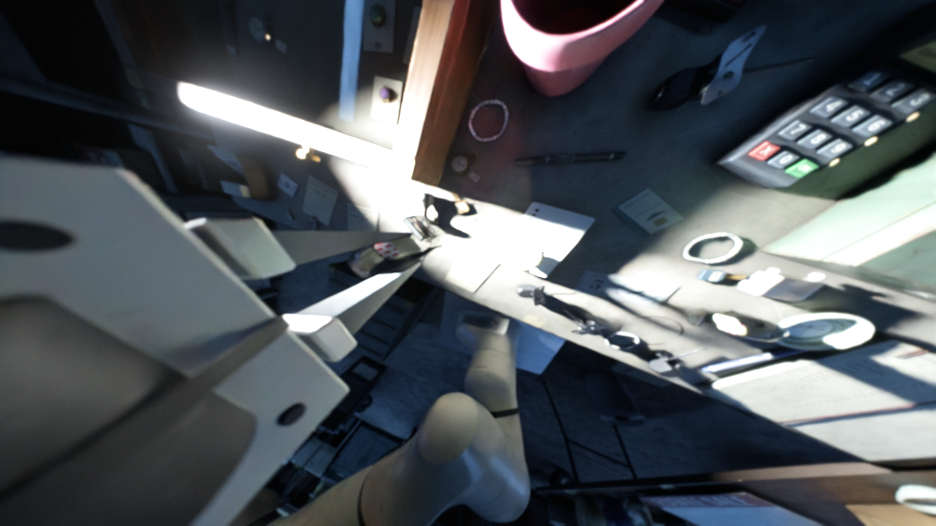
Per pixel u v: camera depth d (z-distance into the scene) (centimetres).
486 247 38.4
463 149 30.8
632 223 29.4
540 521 196.0
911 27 15.6
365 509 22.1
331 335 7.2
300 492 297.4
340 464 305.4
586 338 42.9
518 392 179.4
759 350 34.0
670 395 131.7
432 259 43.6
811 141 19.2
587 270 35.1
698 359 38.1
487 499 21.7
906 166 19.7
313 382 5.9
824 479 44.6
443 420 23.3
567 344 133.9
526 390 174.4
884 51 16.1
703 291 31.7
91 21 79.4
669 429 148.9
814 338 29.9
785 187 23.4
